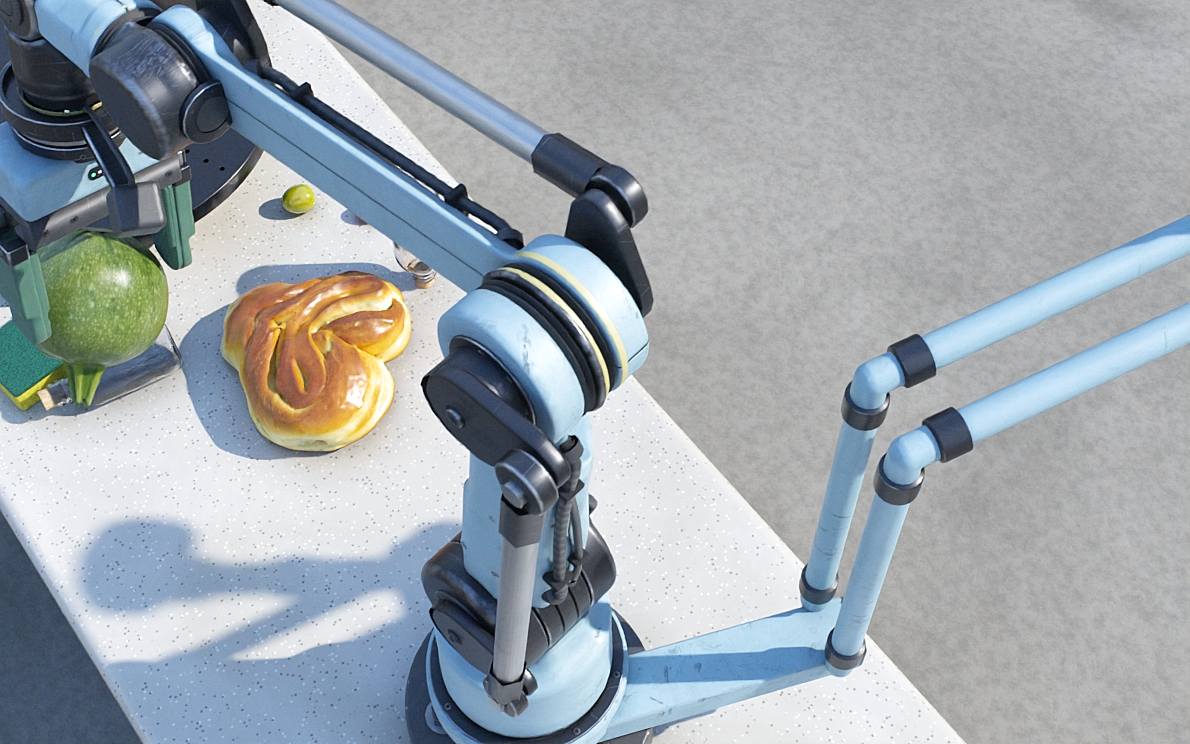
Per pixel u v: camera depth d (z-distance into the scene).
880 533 0.789
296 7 0.696
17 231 1.149
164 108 0.712
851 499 0.847
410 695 0.976
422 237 0.668
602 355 0.605
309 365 1.108
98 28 0.731
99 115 0.809
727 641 0.952
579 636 0.857
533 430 0.571
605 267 0.605
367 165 0.662
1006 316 0.763
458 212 0.653
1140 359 0.746
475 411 0.585
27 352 1.142
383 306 1.157
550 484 0.564
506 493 0.571
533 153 0.623
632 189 0.601
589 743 0.916
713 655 0.947
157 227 0.791
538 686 0.852
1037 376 0.744
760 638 0.954
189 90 0.717
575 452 0.644
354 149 0.672
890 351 0.763
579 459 0.652
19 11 0.758
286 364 1.109
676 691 0.934
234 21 0.734
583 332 0.594
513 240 0.645
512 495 0.568
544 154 0.621
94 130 0.807
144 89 0.706
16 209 0.831
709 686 0.936
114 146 0.785
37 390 1.138
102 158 0.801
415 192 0.651
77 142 0.817
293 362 1.110
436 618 0.824
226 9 0.731
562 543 0.720
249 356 1.121
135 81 0.705
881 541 0.796
